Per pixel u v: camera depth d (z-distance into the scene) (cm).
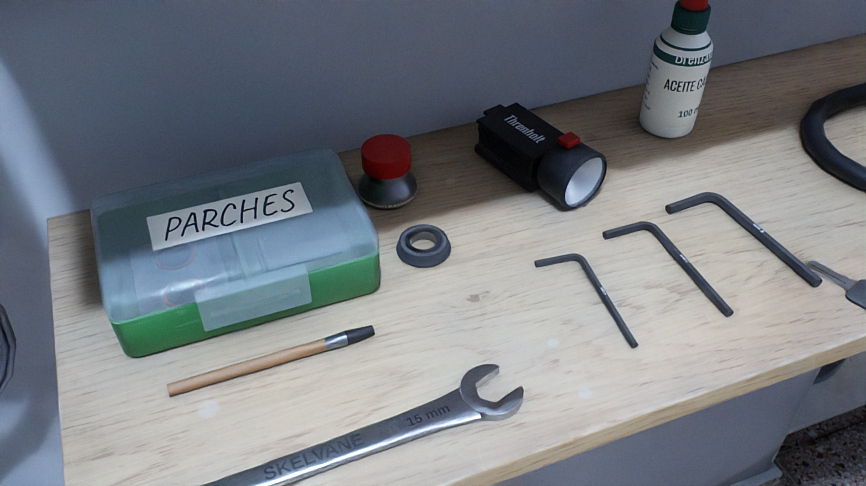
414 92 57.9
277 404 42.0
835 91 61.7
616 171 56.7
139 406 41.9
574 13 58.7
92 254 50.5
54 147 50.5
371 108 57.4
